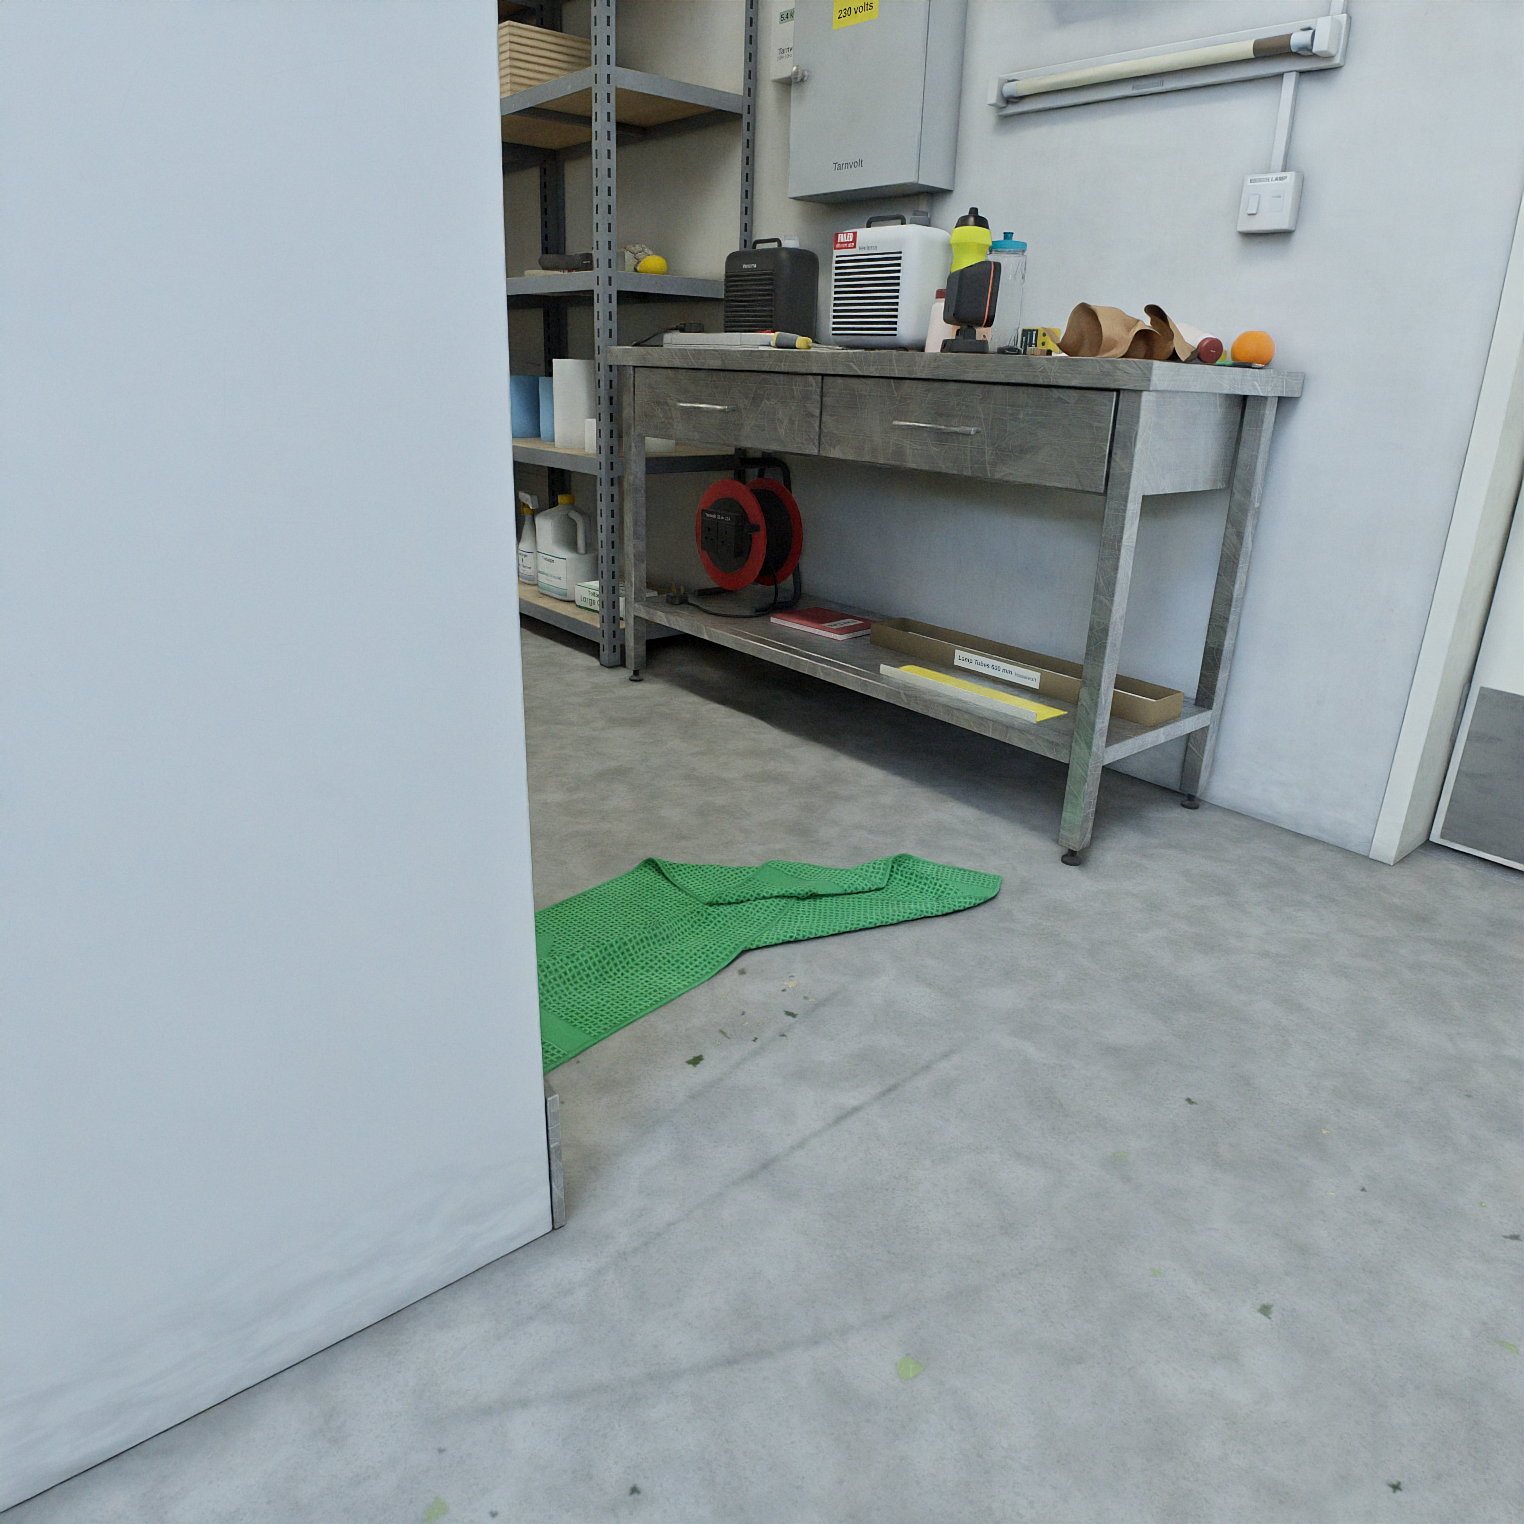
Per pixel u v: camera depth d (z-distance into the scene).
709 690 2.559
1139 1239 0.970
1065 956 1.449
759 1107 1.134
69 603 0.570
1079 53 1.870
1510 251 1.442
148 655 0.604
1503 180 1.432
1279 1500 0.733
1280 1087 1.188
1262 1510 0.726
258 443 0.610
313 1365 0.816
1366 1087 1.190
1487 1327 0.876
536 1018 0.874
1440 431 1.566
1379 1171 1.059
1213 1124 1.126
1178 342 1.517
